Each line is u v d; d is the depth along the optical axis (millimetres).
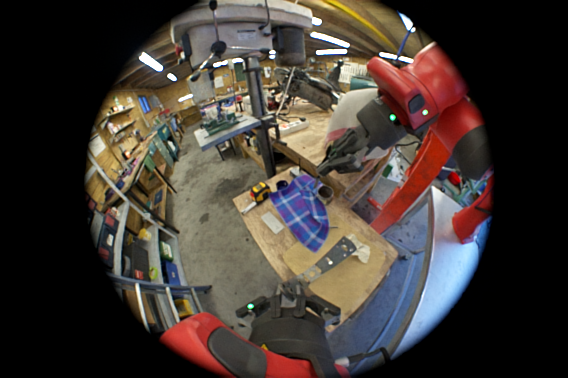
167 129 2070
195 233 1218
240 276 938
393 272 817
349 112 409
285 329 63
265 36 299
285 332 59
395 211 588
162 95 2879
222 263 1012
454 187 1336
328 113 1089
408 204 500
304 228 417
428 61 52
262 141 657
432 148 307
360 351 379
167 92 2955
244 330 596
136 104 1293
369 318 587
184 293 582
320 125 888
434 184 1455
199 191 1664
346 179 508
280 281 913
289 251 377
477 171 55
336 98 1524
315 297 144
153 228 837
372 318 580
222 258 1046
